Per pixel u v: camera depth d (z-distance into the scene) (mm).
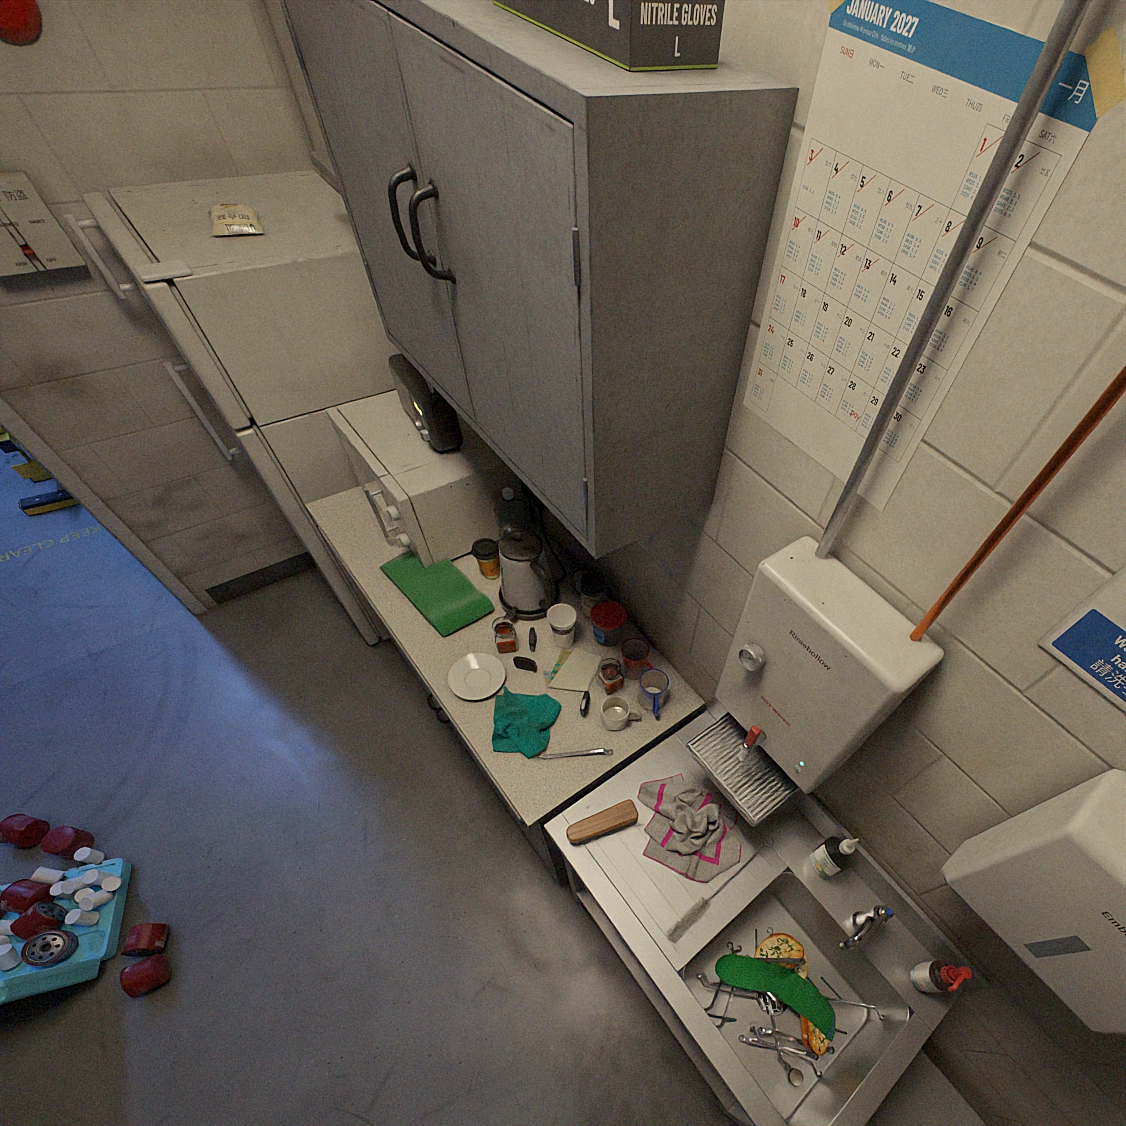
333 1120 1615
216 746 2142
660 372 731
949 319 580
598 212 535
